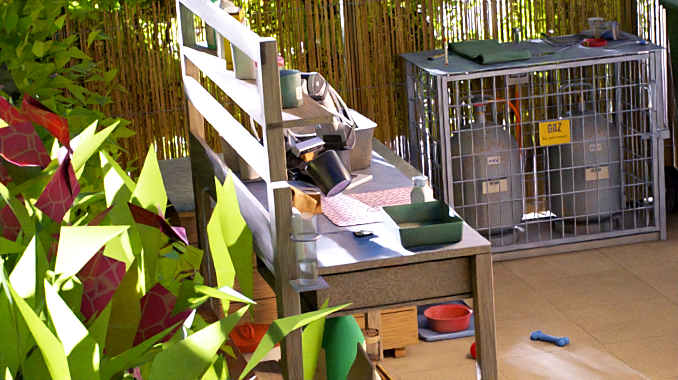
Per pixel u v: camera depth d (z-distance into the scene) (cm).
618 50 778.6
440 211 528.7
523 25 883.2
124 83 785.3
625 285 742.2
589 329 695.4
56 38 776.8
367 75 808.7
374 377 521.4
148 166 113.3
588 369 655.6
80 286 100.0
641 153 808.1
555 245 788.1
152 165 113.3
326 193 514.0
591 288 741.4
